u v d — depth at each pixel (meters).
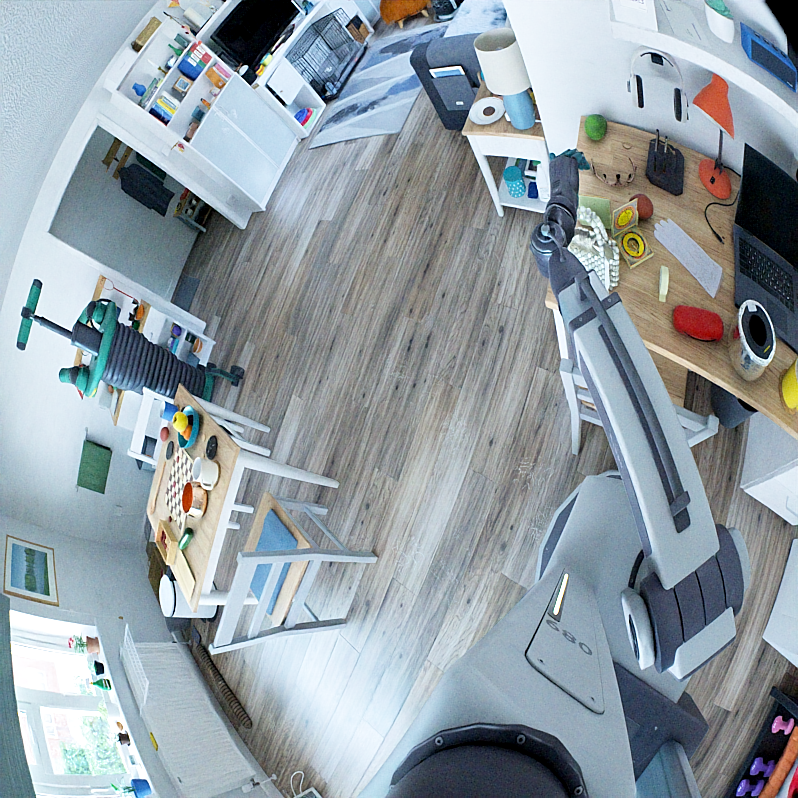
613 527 0.462
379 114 2.566
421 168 2.161
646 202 0.625
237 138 2.695
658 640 0.259
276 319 2.648
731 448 0.896
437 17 2.586
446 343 1.801
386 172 2.341
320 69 3.157
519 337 1.586
